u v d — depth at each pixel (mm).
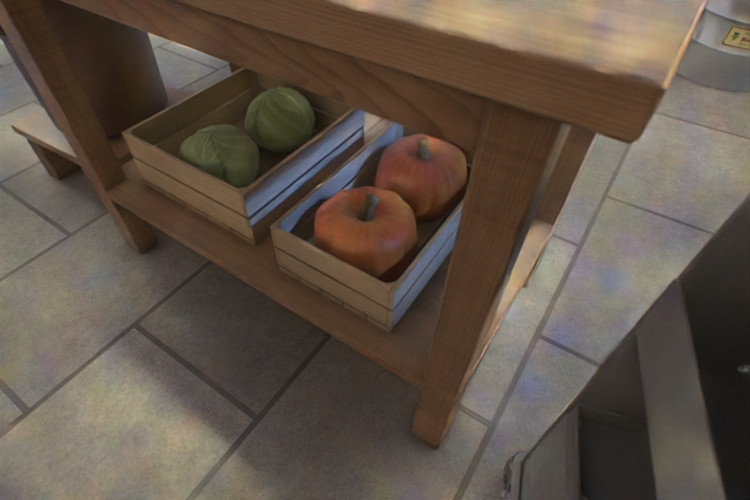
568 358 991
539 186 377
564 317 1065
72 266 1173
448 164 876
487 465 840
